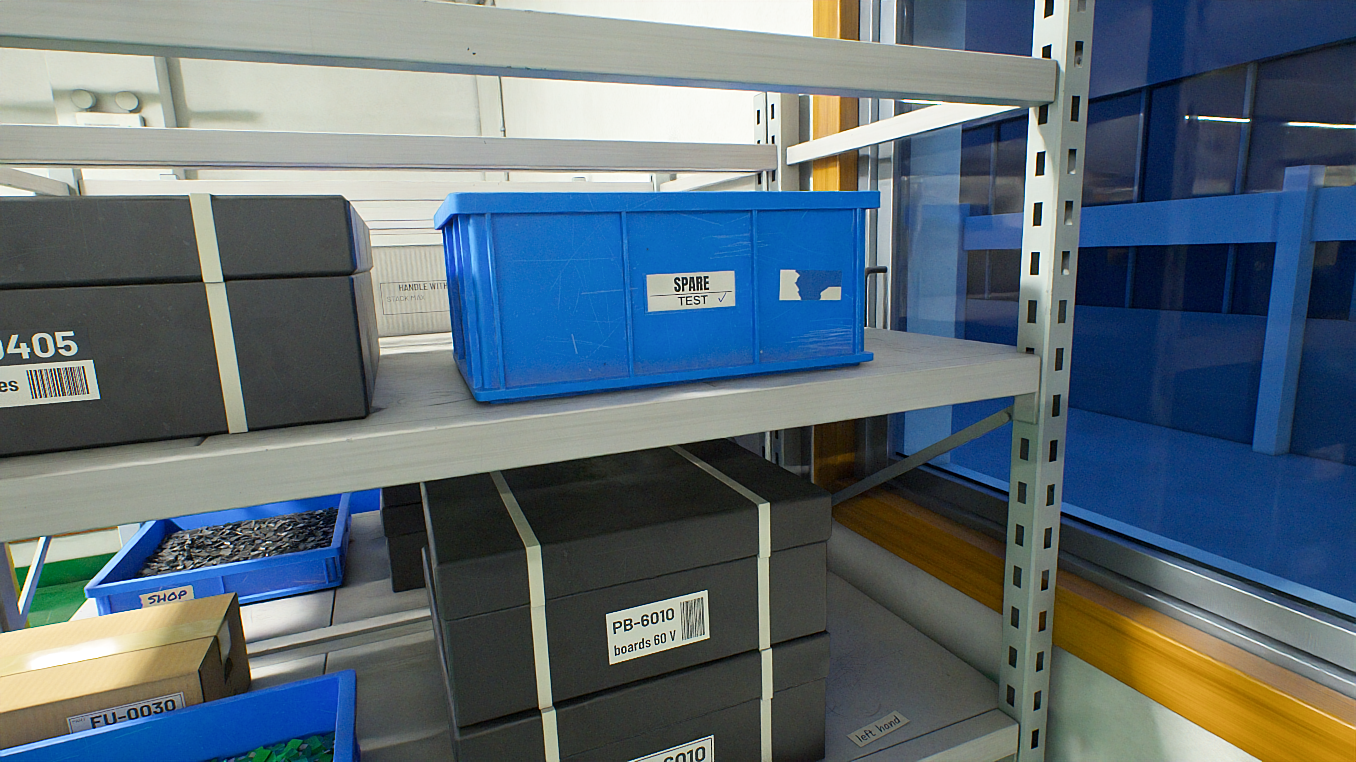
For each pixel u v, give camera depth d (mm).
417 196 1521
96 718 733
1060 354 771
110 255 473
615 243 606
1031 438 770
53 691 732
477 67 497
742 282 655
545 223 582
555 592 616
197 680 764
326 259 521
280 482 484
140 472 452
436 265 1186
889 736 811
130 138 852
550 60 511
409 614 1133
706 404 601
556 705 639
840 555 1248
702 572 673
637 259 615
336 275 529
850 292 699
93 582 1116
